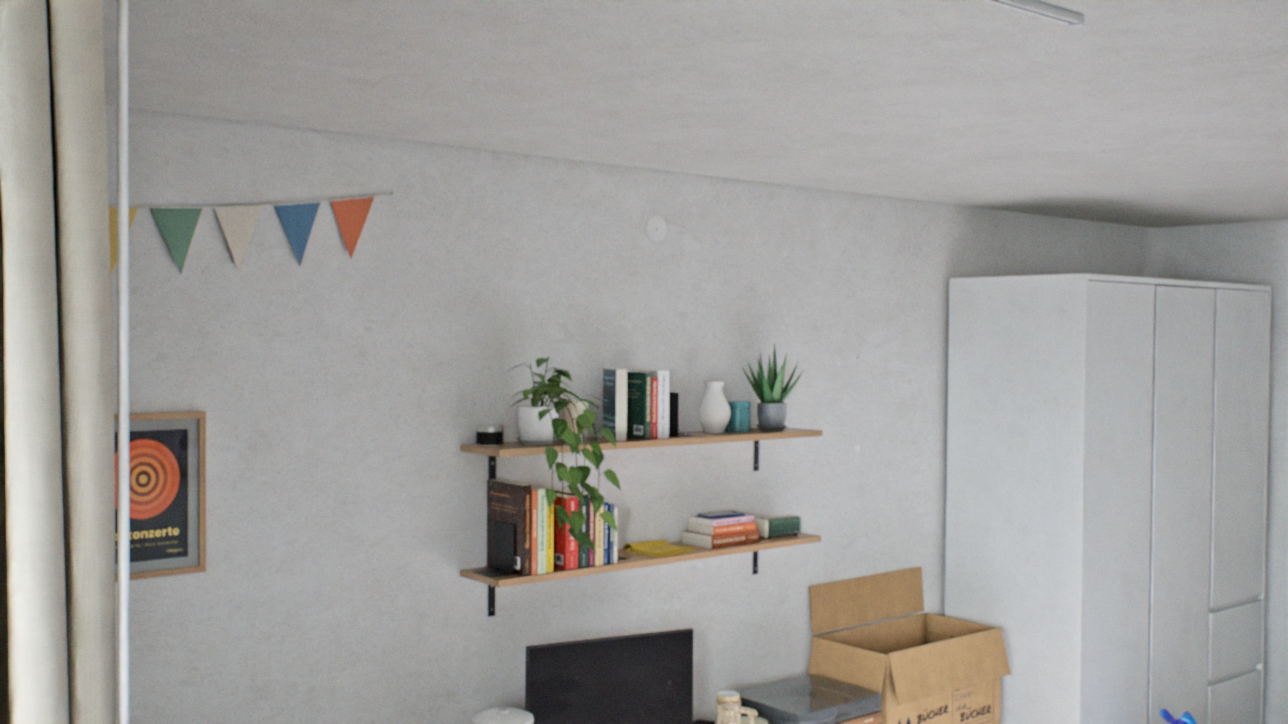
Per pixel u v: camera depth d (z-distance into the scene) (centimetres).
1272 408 564.4
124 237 113.0
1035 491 472.5
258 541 326.6
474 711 369.5
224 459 320.5
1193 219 561.9
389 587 351.0
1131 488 478.9
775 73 257.9
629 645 374.8
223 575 321.0
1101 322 463.0
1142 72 254.2
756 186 437.7
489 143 355.0
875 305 479.1
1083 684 460.7
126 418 113.5
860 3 203.4
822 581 463.7
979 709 463.1
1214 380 519.6
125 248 113.1
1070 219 561.7
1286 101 283.8
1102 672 468.8
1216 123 313.2
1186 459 505.1
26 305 104.2
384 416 348.8
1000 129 324.7
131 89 280.1
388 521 350.3
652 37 227.6
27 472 104.6
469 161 364.3
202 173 315.3
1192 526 509.4
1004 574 483.3
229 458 321.3
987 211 522.6
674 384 415.9
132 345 305.4
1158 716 495.6
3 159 103.4
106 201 111.1
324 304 336.8
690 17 213.2
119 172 112.8
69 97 107.3
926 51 237.1
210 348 317.6
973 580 494.2
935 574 506.0
